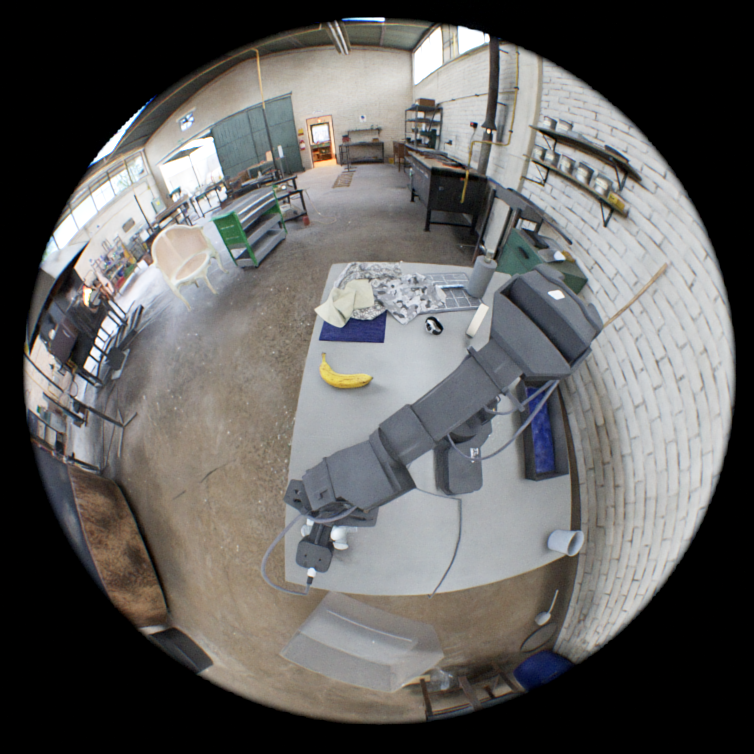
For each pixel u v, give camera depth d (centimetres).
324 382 61.0
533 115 48.6
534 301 15.8
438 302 73.8
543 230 117.6
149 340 168.4
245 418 126.9
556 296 15.0
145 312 198.8
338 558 39.1
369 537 41.9
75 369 77.5
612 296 71.1
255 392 135.6
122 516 55.1
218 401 132.4
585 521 77.5
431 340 66.9
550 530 37.5
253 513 98.5
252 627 52.4
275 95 203.2
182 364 148.9
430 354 64.5
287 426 124.8
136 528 62.0
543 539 36.6
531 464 44.3
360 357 64.5
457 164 152.4
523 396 53.1
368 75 188.2
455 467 44.4
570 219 85.2
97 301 102.8
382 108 318.7
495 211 171.0
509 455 49.6
